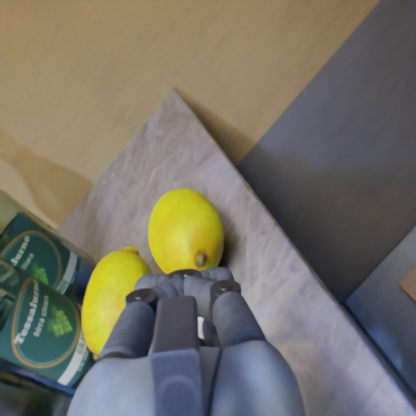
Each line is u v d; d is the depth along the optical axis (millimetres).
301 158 823
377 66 796
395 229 1116
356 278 1148
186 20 586
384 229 1091
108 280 368
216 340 234
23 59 517
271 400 127
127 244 496
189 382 107
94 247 538
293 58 700
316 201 908
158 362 105
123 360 141
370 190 979
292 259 342
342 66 756
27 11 494
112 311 360
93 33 539
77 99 570
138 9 550
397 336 1046
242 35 637
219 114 687
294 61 704
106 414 125
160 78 610
